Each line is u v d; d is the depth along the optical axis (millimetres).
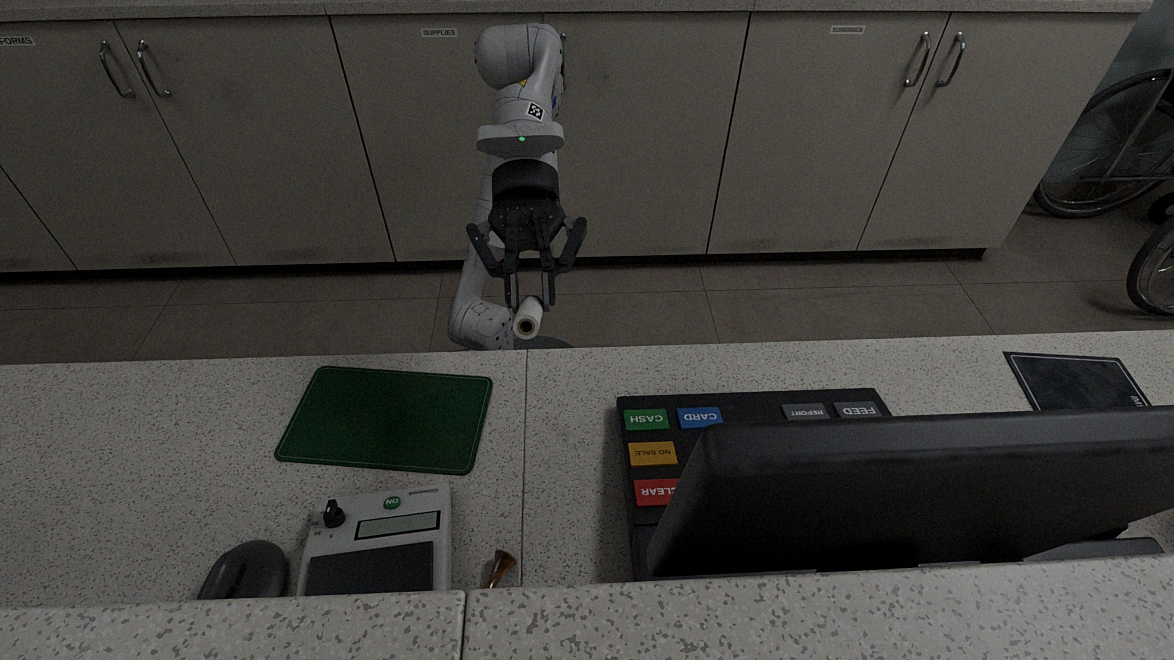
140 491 727
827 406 791
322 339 1914
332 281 2104
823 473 301
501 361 878
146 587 648
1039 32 1605
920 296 2080
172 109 1639
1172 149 2249
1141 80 2000
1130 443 304
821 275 2151
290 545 683
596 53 1592
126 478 739
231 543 684
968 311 2031
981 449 301
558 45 724
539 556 678
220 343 1897
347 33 1525
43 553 672
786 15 1547
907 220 2032
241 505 717
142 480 738
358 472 749
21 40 1491
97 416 803
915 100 1735
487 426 799
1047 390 847
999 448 301
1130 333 929
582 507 720
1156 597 312
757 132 1777
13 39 1488
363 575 611
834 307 2038
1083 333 928
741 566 507
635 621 303
